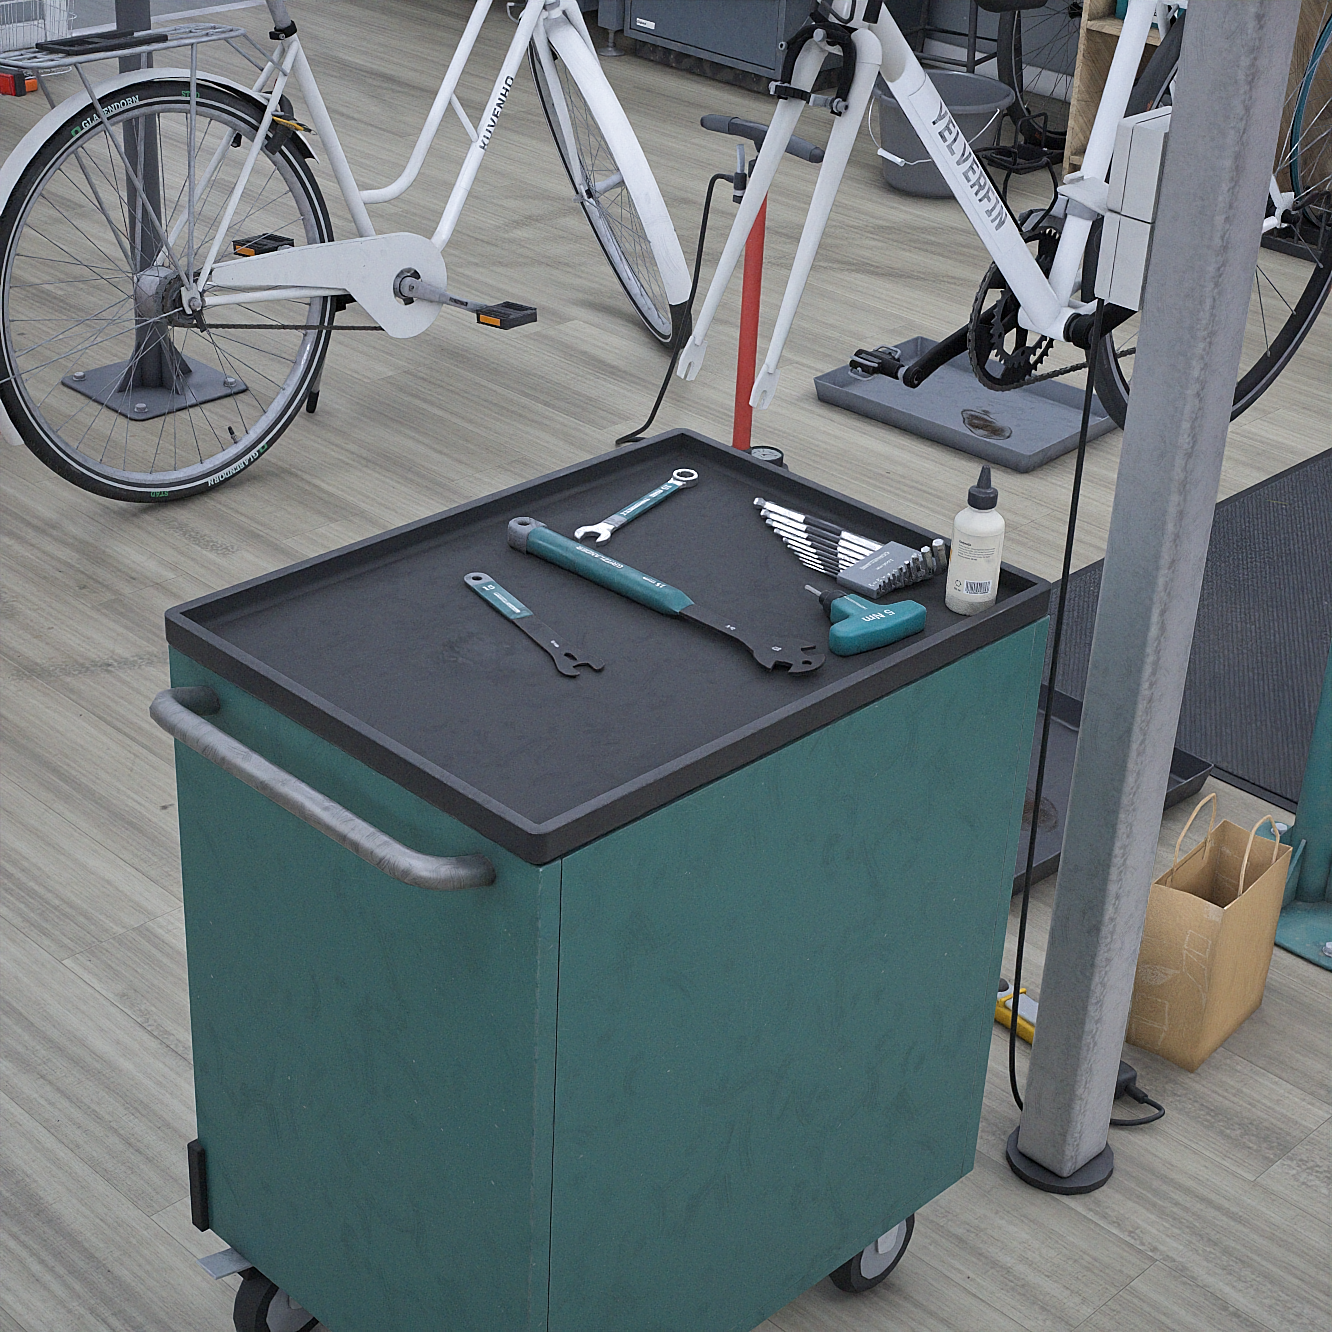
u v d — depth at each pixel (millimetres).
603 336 4877
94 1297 2423
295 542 3973
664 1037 1938
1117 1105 2768
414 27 7038
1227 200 2102
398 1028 1948
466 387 4603
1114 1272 2523
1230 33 2041
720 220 5575
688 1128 2015
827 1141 2197
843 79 2450
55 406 4431
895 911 2131
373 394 4551
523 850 1739
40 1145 2623
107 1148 2623
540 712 1925
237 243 4254
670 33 6697
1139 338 2207
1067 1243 2559
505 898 1782
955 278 5290
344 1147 2073
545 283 5141
